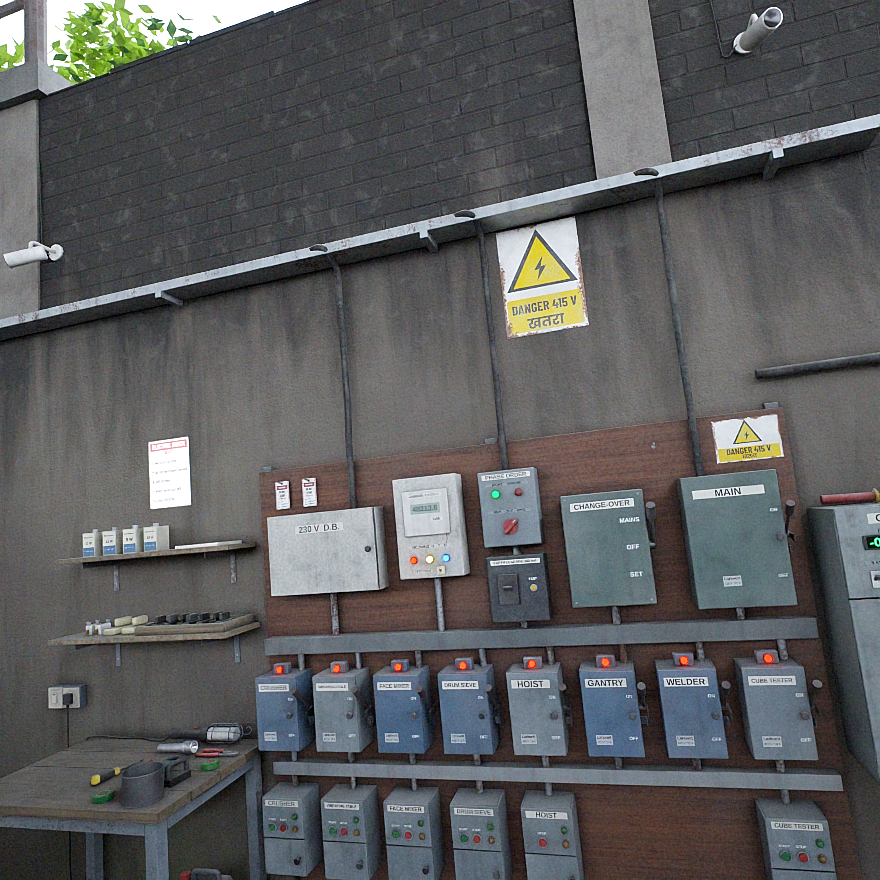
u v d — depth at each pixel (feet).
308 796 7.263
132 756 7.653
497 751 6.942
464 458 7.381
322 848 7.419
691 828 6.313
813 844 5.646
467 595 7.211
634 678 6.222
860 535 5.549
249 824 7.566
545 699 6.445
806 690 5.778
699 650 6.346
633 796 6.497
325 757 7.522
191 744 7.526
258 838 7.521
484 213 7.291
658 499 6.709
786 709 5.810
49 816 6.320
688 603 6.524
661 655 6.550
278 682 7.340
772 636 6.097
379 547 7.359
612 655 6.442
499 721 6.741
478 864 6.479
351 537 7.331
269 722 7.324
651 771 6.337
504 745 6.926
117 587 8.790
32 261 9.269
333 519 7.421
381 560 7.369
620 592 6.297
